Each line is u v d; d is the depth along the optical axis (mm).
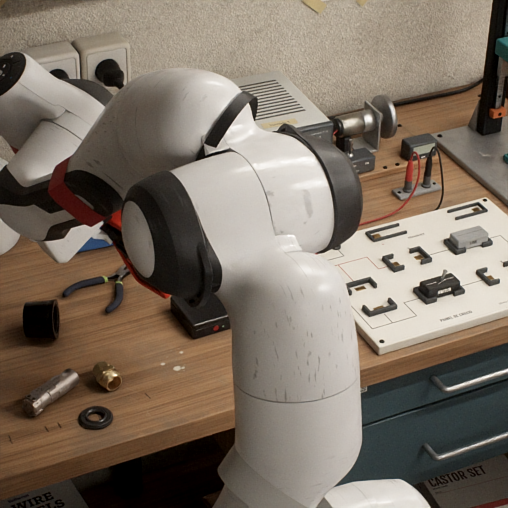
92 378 1944
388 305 2070
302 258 1192
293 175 1225
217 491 2569
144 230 1189
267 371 1183
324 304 1171
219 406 1902
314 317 1168
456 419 2179
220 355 1992
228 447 2251
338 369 1190
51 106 1557
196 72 1278
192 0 2322
